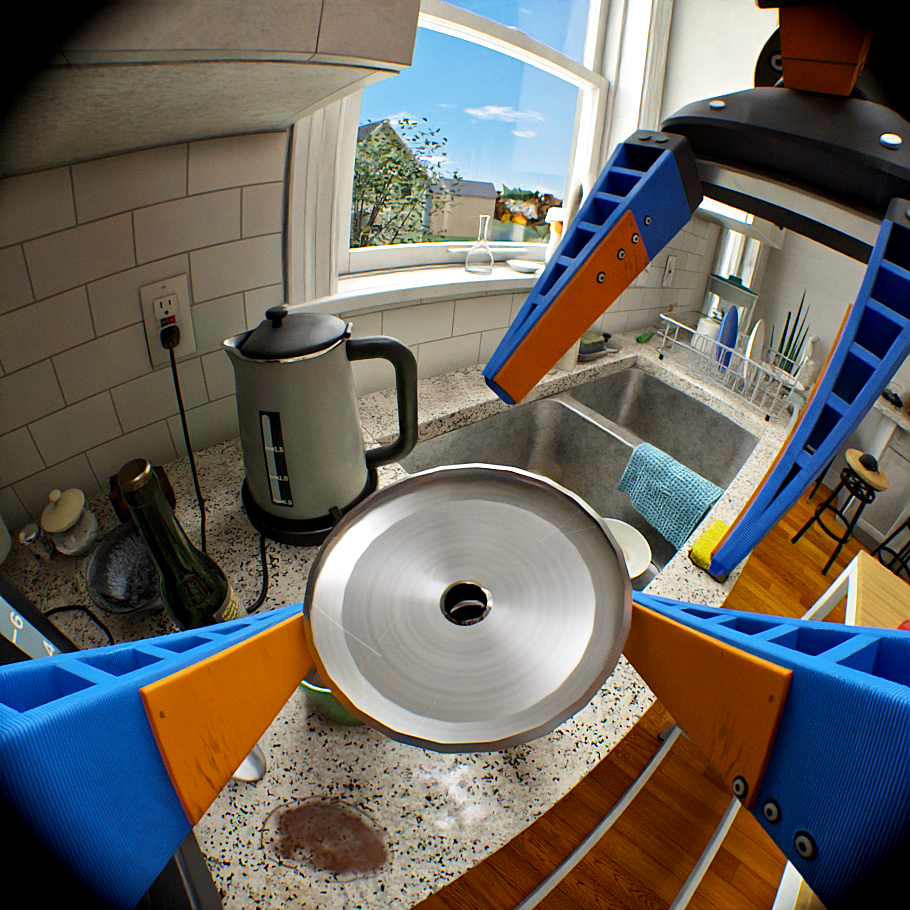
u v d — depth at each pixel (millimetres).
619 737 290
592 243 97
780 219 93
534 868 663
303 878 159
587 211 103
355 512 103
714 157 92
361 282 644
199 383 494
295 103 250
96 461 411
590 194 103
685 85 653
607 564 90
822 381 56
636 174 95
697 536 513
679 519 699
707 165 94
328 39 139
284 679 67
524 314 103
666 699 59
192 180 332
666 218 106
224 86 161
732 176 90
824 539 1826
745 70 515
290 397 357
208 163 333
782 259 2095
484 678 76
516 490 109
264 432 370
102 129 162
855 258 76
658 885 578
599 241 97
